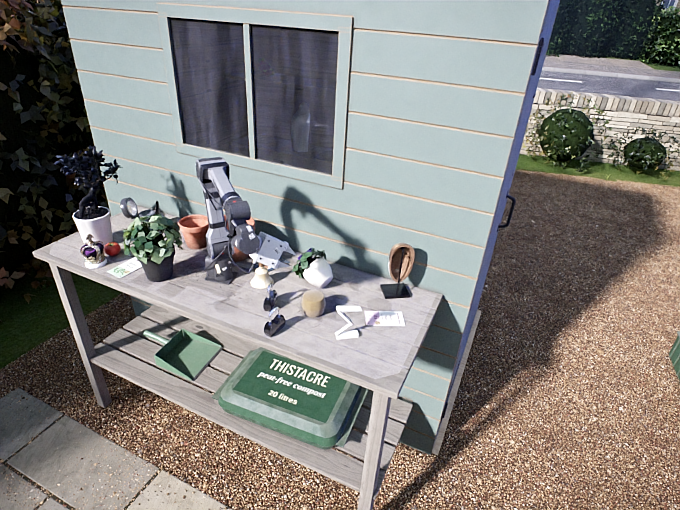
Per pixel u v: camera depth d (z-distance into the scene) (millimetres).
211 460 1891
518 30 1097
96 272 1539
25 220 2653
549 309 2995
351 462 1565
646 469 1958
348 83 1342
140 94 1733
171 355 1972
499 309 2964
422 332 1356
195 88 2455
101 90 1816
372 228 1552
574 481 1893
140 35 1603
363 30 1263
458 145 1292
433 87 1248
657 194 5138
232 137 2873
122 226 1848
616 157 5735
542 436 2087
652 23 14054
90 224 1615
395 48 1245
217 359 1971
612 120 5835
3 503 1669
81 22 1696
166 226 1479
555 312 2966
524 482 1880
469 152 1288
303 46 2626
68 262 1585
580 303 3082
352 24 1261
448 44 1181
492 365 2491
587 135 5326
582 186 5223
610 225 4291
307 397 1679
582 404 2276
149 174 1922
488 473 1906
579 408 2248
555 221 4285
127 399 2142
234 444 1959
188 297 1443
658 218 4503
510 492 1835
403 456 1955
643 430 2152
